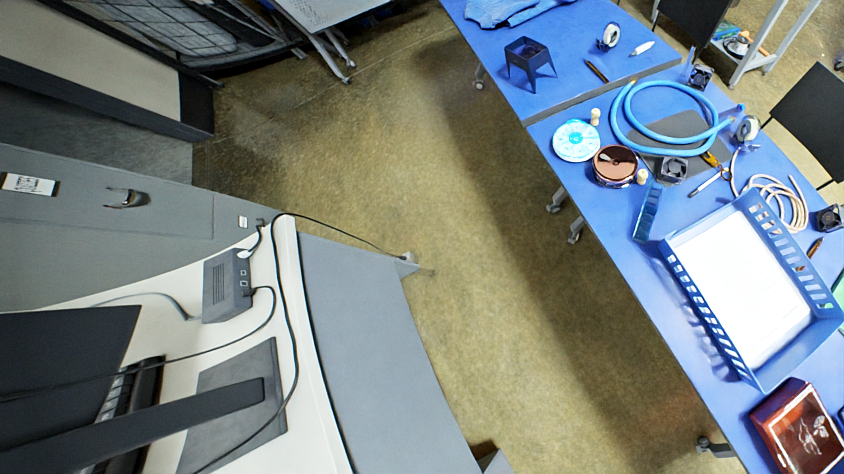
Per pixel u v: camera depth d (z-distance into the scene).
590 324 1.133
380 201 1.324
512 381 1.056
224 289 0.411
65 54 1.300
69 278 0.809
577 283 1.190
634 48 0.644
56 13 1.389
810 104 0.671
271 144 1.492
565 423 1.006
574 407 1.027
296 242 0.503
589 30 0.671
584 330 1.125
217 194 0.981
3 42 1.212
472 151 1.421
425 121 1.503
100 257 0.785
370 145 1.453
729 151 0.532
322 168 1.408
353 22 1.816
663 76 0.608
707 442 0.933
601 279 1.196
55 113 1.541
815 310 0.422
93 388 0.298
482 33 0.674
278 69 1.773
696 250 0.456
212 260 0.431
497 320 1.135
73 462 0.259
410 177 1.370
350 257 0.696
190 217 0.872
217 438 0.347
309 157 1.441
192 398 0.308
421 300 1.158
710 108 0.549
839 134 0.646
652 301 0.436
